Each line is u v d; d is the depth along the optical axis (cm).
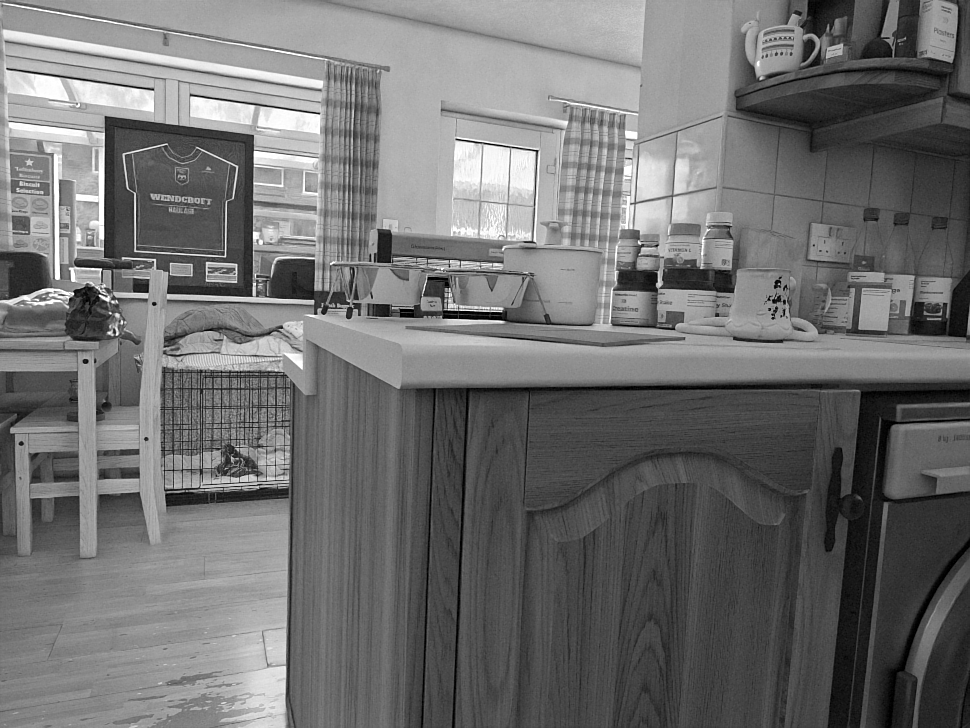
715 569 74.5
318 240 345.9
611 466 68.8
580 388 68.3
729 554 74.9
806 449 76.5
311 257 375.0
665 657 73.6
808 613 79.1
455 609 65.0
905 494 84.9
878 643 87.1
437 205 398.5
